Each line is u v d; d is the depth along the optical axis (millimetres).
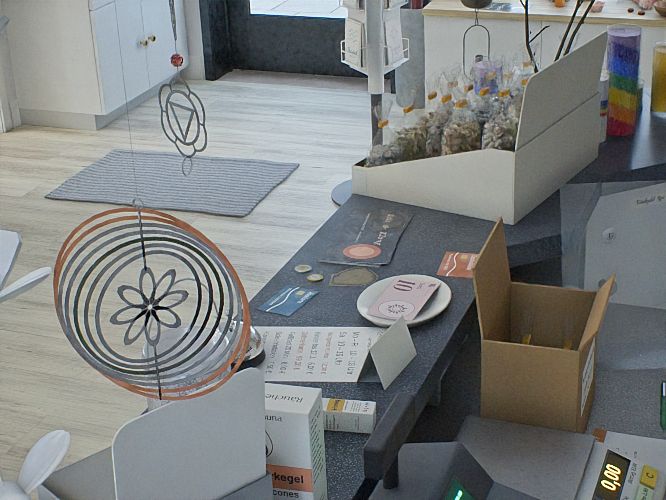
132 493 1057
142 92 6009
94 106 5718
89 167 5286
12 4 5655
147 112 5992
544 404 1694
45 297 4165
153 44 6057
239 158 5308
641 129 2401
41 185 5141
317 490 1277
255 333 1617
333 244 1955
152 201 4907
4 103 5758
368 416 1447
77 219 4785
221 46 6460
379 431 1301
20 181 5195
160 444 1057
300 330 1701
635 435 1788
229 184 5043
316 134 5587
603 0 5373
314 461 1258
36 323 3993
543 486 1556
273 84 6336
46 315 4042
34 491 3138
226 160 5297
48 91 5778
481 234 1974
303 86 6279
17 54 5757
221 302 905
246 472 1146
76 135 5719
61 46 5650
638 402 1870
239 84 6359
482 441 1655
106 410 3483
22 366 3736
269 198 4900
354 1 4491
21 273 4350
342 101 6021
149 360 902
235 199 4889
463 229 1995
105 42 5643
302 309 1760
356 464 1401
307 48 6393
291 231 4590
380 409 1506
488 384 1711
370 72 4655
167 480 1080
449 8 5355
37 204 4947
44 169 5317
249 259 4377
